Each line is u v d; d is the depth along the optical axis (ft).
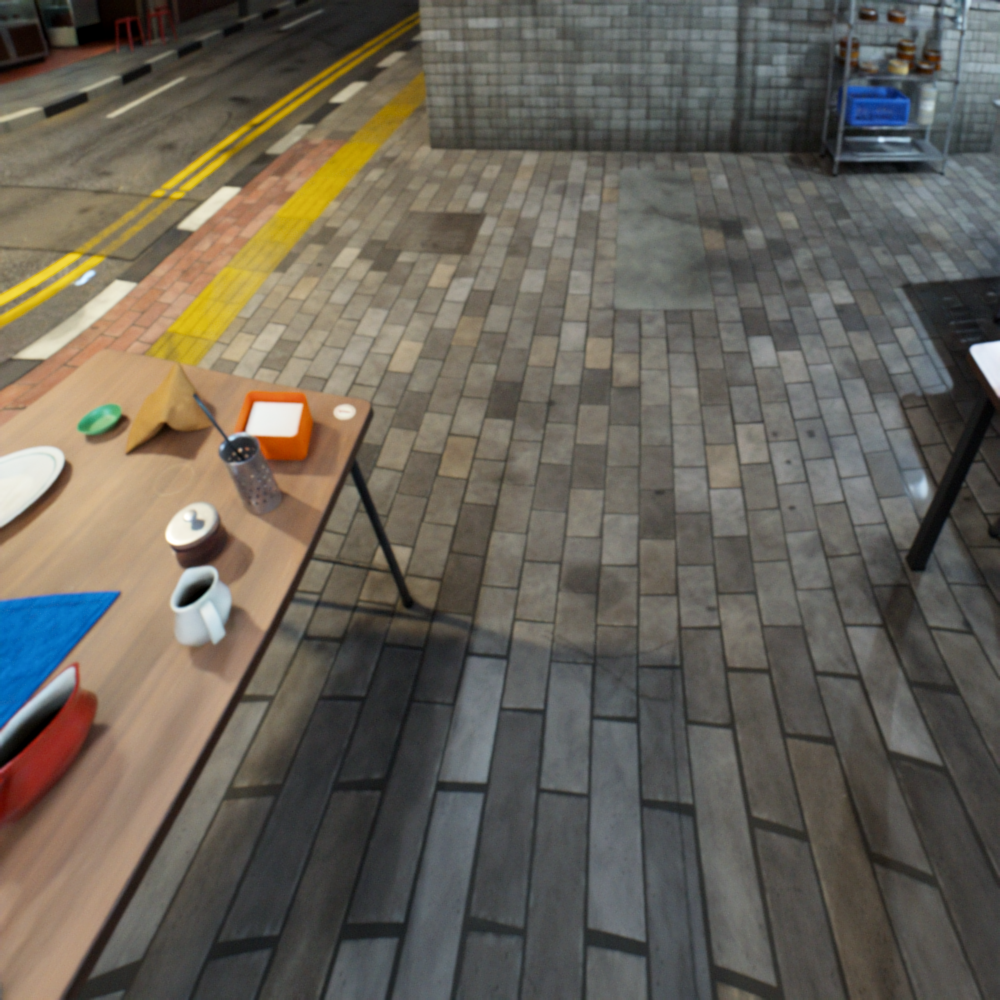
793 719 3.815
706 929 3.223
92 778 2.101
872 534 5.150
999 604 4.474
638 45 13.937
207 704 2.184
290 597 2.546
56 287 8.754
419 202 12.406
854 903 3.314
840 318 8.722
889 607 4.458
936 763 3.711
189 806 3.650
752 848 3.395
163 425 3.454
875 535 5.134
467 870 3.341
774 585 4.747
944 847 3.480
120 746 2.142
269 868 3.433
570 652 4.230
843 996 3.158
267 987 3.218
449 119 14.719
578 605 4.653
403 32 27.526
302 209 12.026
